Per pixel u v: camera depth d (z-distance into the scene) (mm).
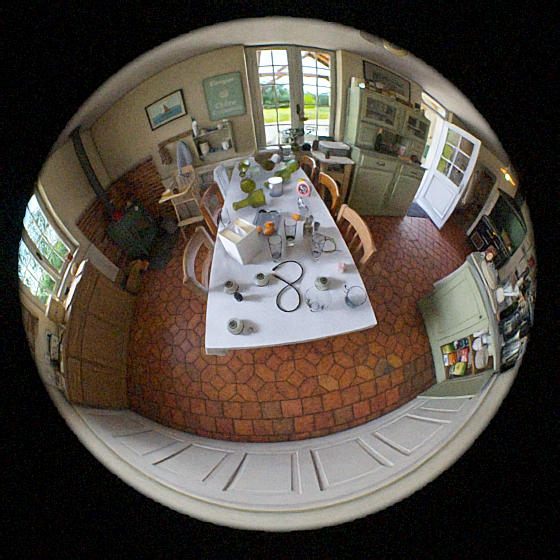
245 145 1497
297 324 584
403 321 1226
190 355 1205
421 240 1783
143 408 828
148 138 1014
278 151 1402
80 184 613
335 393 984
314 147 1578
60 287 525
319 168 1612
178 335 1308
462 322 643
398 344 1118
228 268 744
